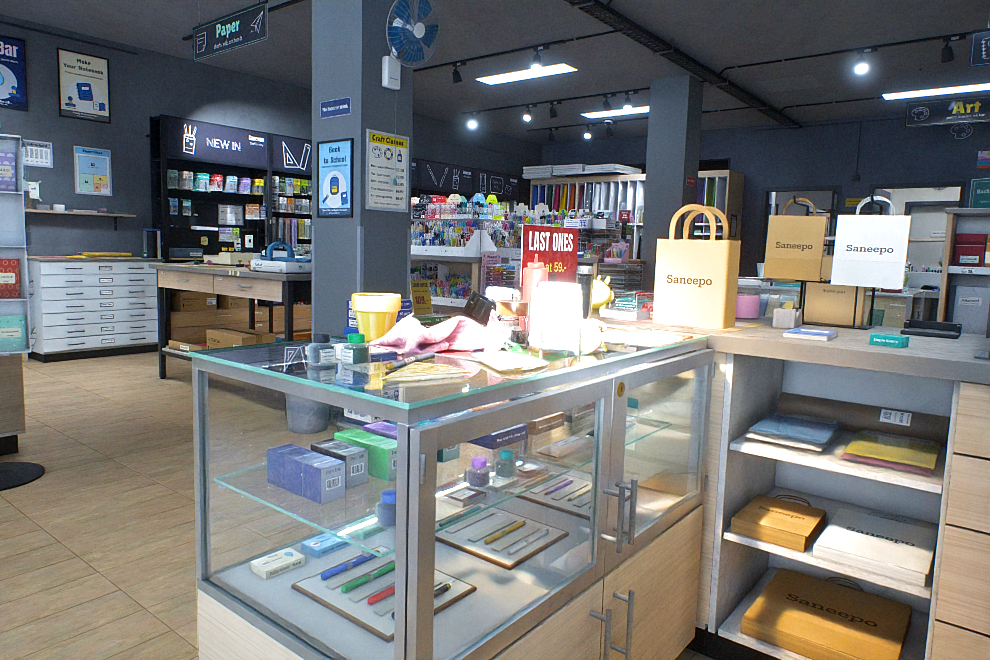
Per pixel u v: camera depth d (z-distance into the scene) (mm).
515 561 1330
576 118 9676
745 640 1719
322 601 1162
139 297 6239
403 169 4012
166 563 2271
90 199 6499
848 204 9142
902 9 5085
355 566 1290
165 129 6655
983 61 4573
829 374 1988
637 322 1912
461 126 10458
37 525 2537
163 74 6929
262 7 4448
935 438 1726
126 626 1897
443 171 9839
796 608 1789
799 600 1831
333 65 3853
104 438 3651
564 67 6947
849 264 1903
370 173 3816
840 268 1918
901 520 1858
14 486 2903
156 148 6836
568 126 10236
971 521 1385
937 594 1432
